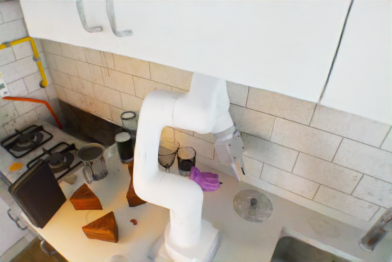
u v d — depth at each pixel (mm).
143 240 727
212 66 379
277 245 802
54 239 712
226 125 722
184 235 591
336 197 750
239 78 365
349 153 653
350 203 733
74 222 768
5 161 1041
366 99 283
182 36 378
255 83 355
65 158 1073
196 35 364
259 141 800
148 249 704
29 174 673
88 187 814
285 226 773
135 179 542
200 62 386
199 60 385
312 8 265
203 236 647
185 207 521
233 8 314
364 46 255
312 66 300
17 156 1057
